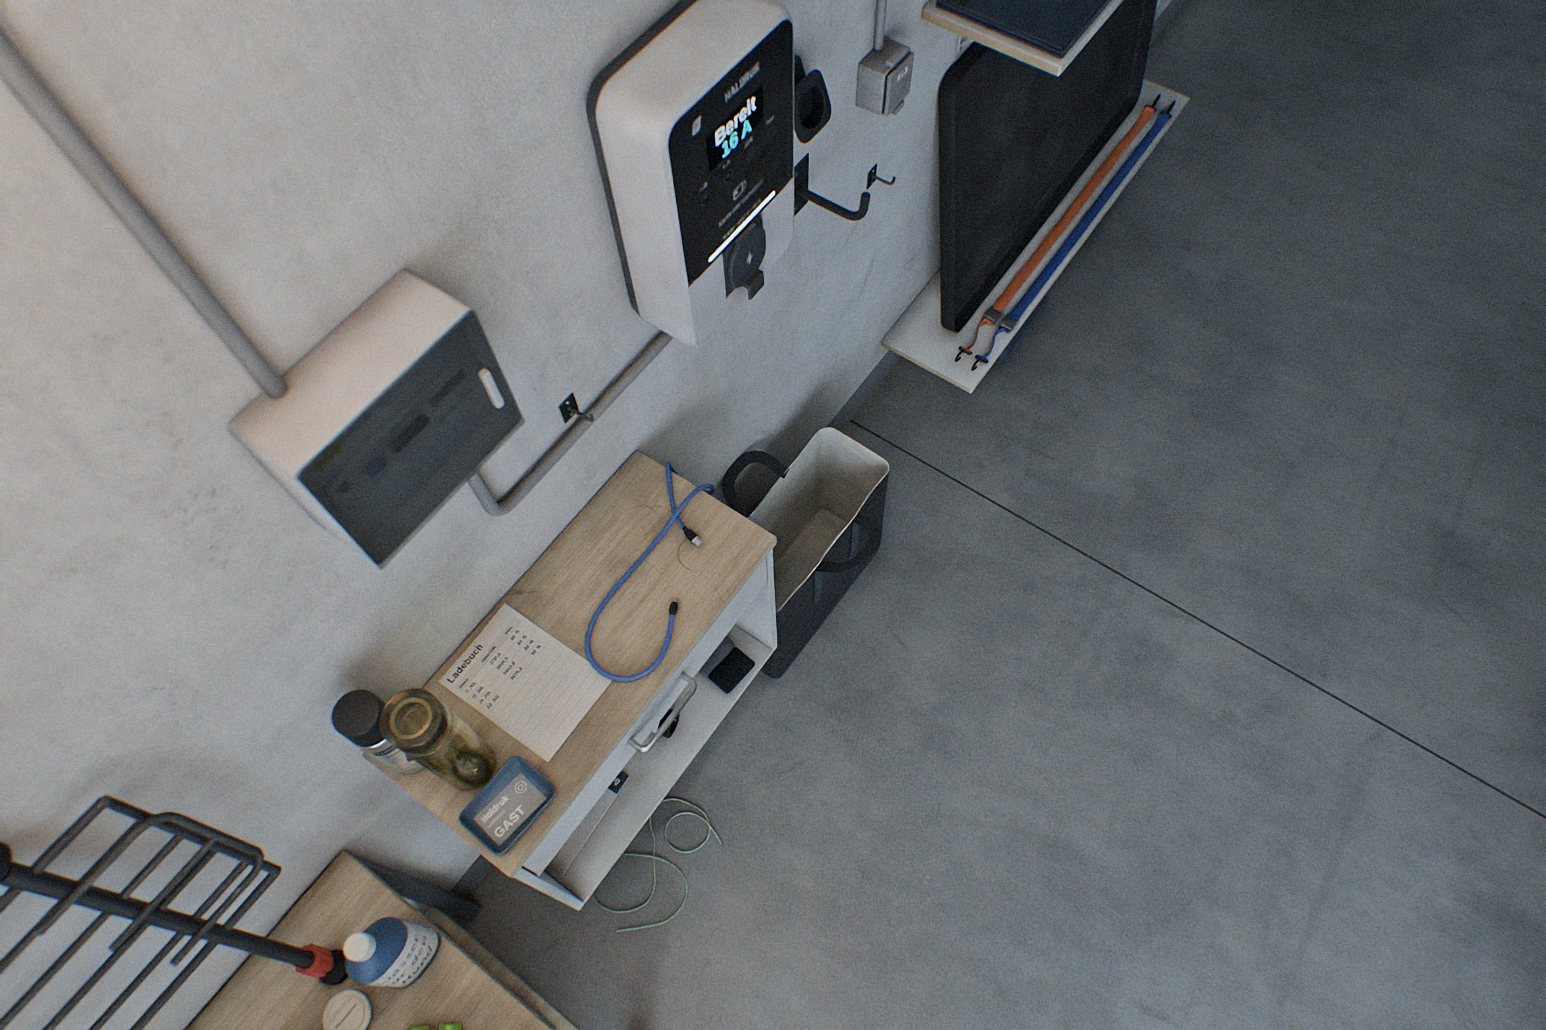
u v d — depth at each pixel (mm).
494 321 1141
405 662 1373
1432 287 2760
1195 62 3198
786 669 2279
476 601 1450
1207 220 2891
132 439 823
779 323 1854
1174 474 2509
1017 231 2570
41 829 968
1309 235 2856
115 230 719
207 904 1148
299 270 874
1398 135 3028
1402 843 2091
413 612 1323
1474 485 2474
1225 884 2063
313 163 828
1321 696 2239
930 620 2345
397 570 1241
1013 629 2330
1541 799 2125
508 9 916
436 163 941
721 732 2235
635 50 1061
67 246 697
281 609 1094
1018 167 2380
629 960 2024
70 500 804
